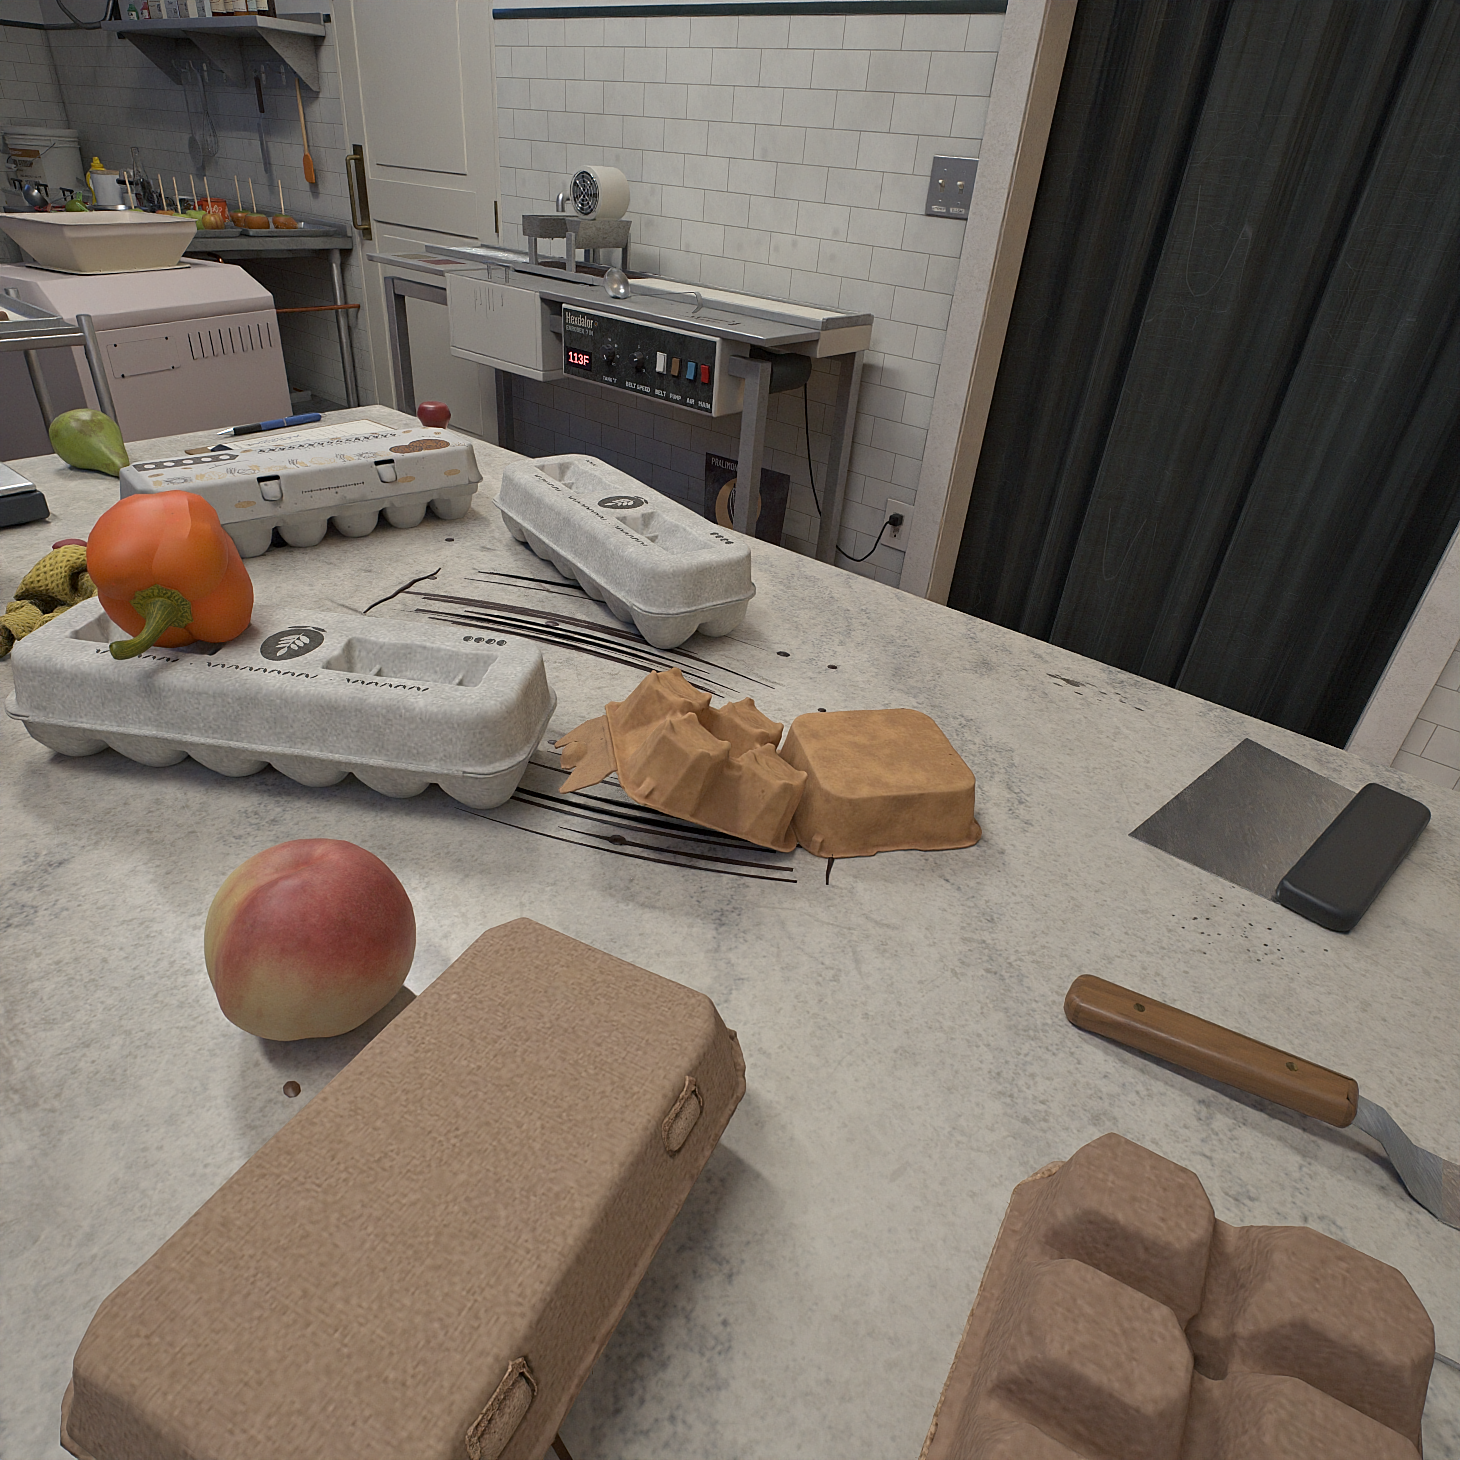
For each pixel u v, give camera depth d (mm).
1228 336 1972
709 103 2301
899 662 709
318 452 816
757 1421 276
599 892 467
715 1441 271
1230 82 1807
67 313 2239
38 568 633
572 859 487
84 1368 214
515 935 342
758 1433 273
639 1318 298
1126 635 2346
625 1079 293
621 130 2496
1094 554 2323
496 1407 219
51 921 422
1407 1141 369
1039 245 2138
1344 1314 246
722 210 2392
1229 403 2052
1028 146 1915
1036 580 2470
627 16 2353
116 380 2382
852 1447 272
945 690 677
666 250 2550
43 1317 284
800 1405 281
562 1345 242
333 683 486
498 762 488
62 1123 339
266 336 2744
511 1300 235
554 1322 239
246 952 335
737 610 702
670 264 2559
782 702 644
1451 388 1762
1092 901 490
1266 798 586
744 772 482
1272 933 479
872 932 458
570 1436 269
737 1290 308
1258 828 557
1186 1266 259
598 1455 266
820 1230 328
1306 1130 378
